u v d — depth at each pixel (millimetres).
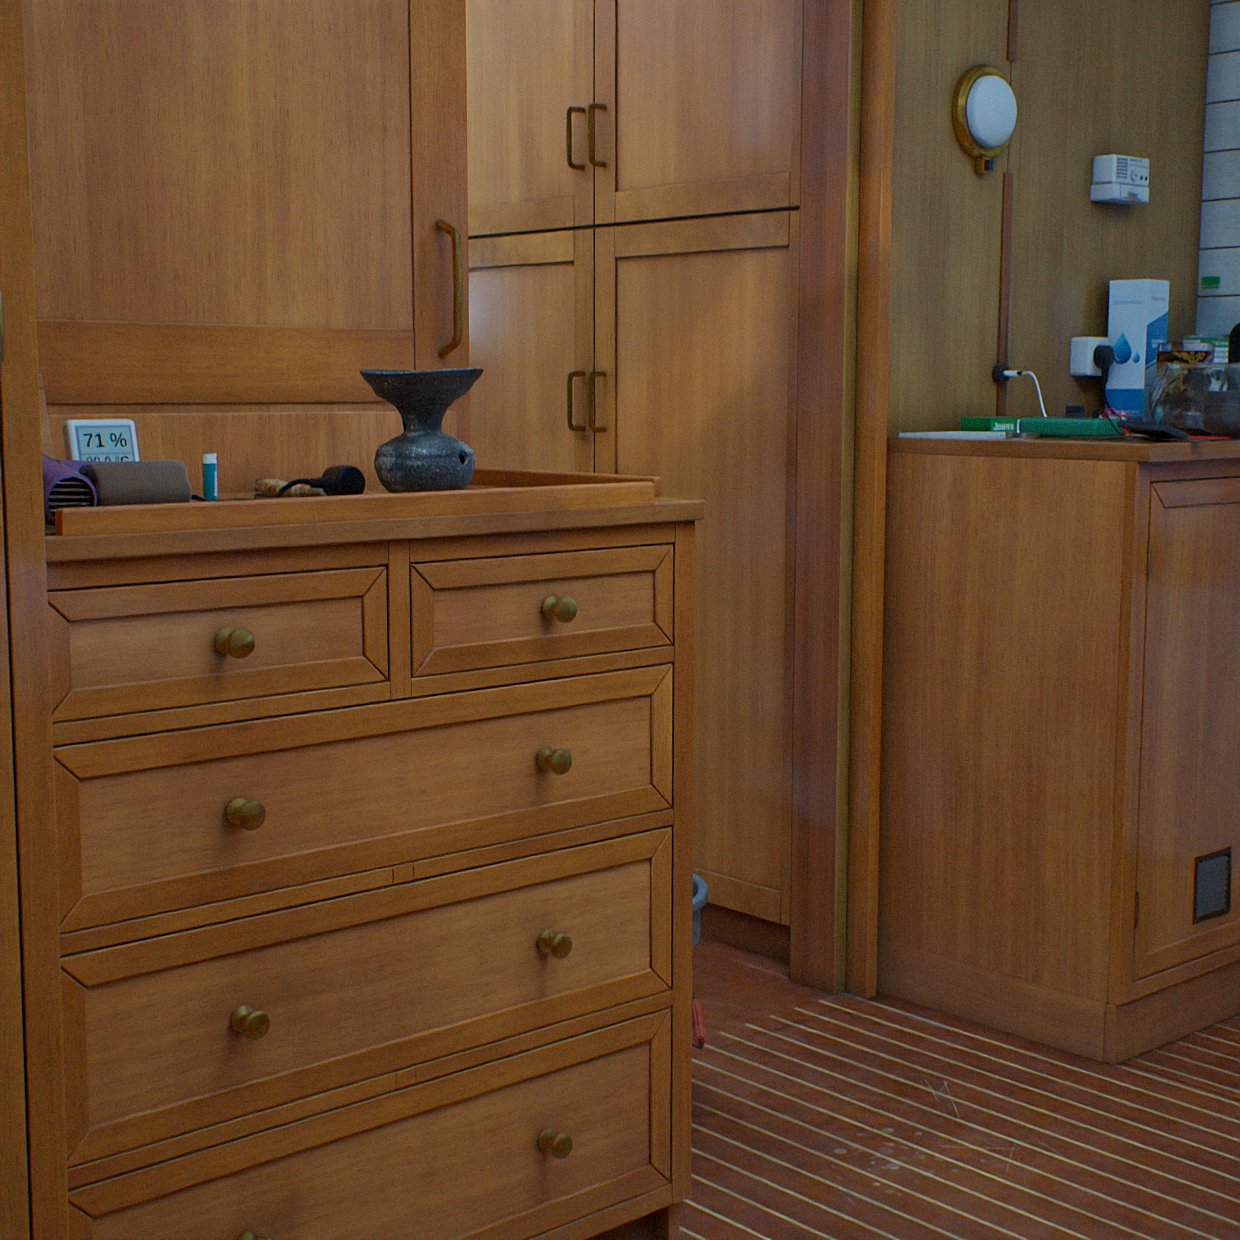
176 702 1636
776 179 3058
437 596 1817
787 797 3156
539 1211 1978
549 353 3530
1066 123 3232
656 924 2053
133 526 1582
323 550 1721
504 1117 1939
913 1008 2983
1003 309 3160
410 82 2285
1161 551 2688
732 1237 2188
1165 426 2681
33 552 1431
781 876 3182
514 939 1925
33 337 1415
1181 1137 2483
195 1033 1685
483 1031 1904
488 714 1868
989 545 2825
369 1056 1811
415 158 2298
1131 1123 2528
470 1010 1895
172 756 1638
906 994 3023
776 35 3040
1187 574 2746
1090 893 2743
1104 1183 2339
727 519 3215
